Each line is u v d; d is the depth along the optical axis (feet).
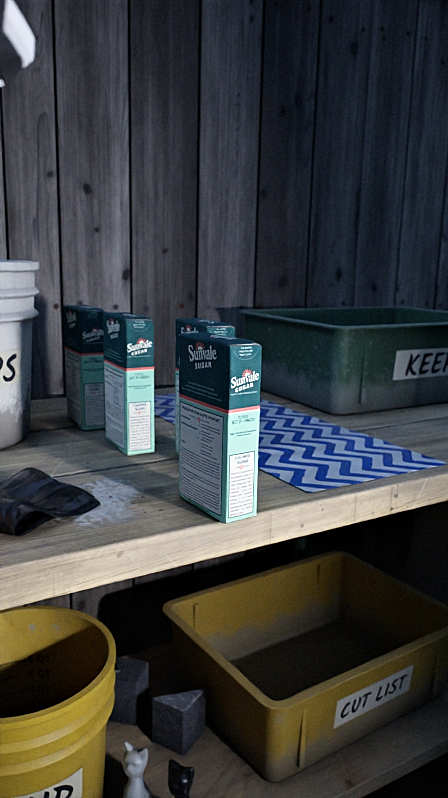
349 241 4.969
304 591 4.361
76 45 3.690
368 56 4.722
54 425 3.207
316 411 3.626
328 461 2.717
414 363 3.668
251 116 4.338
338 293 5.015
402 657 3.437
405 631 4.045
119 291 4.111
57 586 1.840
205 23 4.046
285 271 4.724
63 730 2.512
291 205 4.638
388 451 2.884
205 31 4.056
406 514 4.905
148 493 2.324
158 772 3.189
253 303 4.664
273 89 4.385
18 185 3.678
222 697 3.369
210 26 4.067
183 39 4.000
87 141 3.826
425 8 4.906
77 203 3.867
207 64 4.106
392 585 4.123
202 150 4.203
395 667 3.425
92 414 3.107
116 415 2.785
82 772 2.669
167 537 1.997
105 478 2.468
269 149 4.460
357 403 3.547
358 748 3.376
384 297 5.266
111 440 2.878
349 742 3.376
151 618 4.727
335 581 4.507
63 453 2.764
